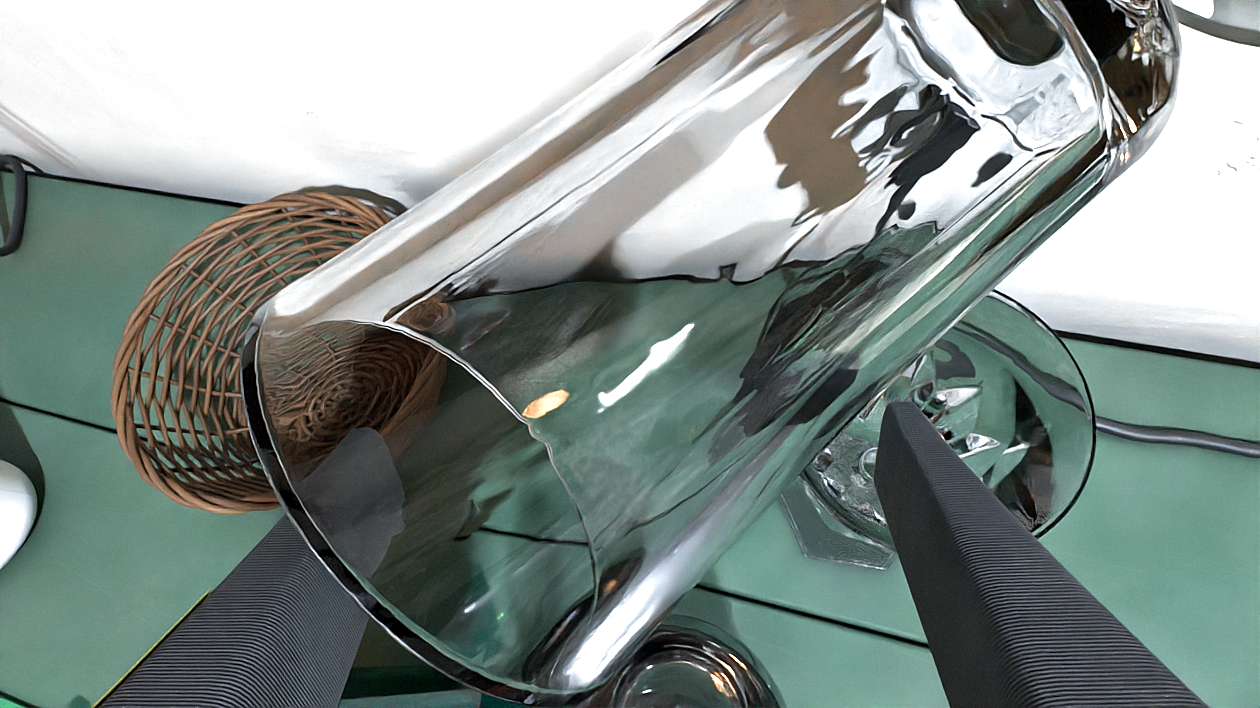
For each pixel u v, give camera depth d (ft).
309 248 1.357
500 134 1.148
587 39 0.900
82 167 1.735
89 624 1.261
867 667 1.043
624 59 0.916
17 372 1.505
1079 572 1.046
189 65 1.187
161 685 0.210
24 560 1.331
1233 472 1.063
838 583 1.093
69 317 1.540
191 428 1.248
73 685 1.223
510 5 0.878
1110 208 0.939
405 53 1.017
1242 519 1.037
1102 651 0.190
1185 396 1.116
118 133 1.503
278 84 1.174
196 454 1.215
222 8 1.024
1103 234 0.993
